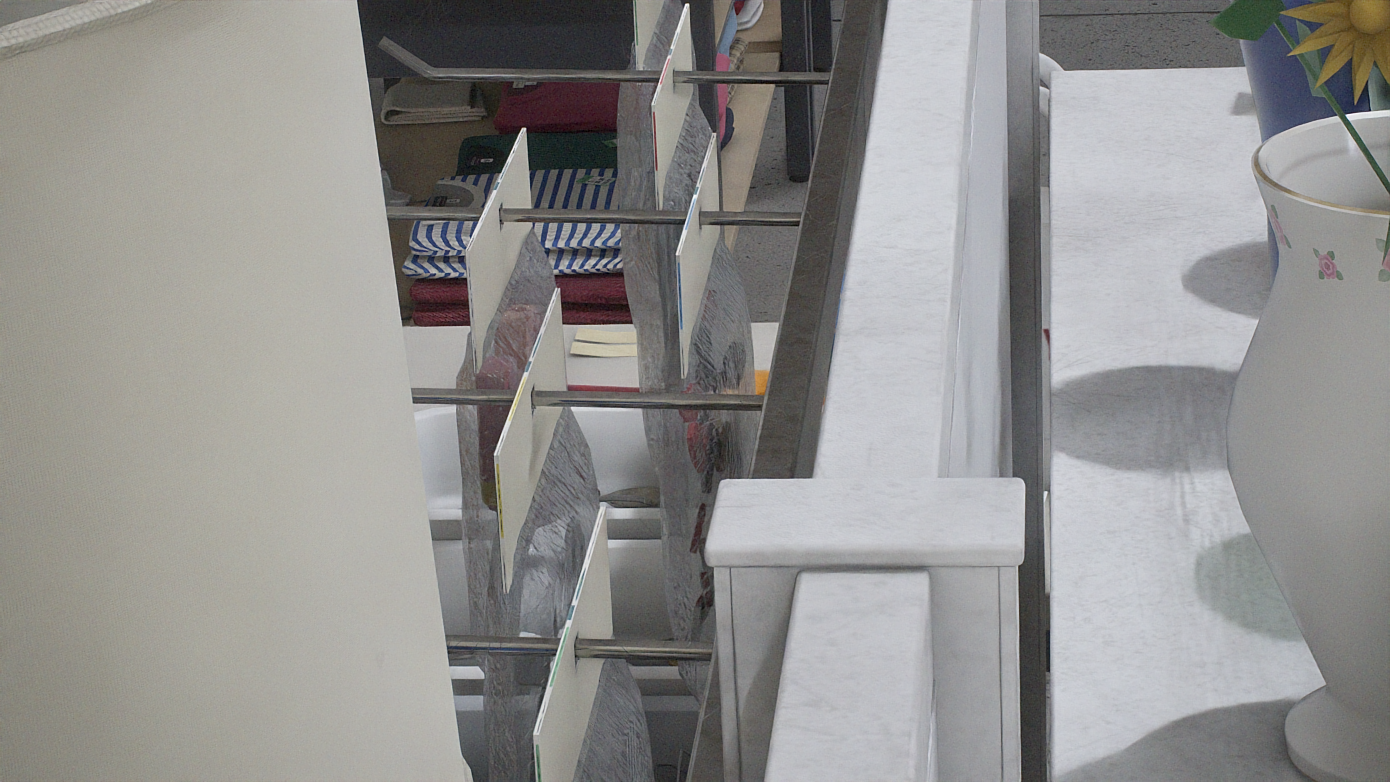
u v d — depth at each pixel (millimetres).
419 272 4110
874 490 822
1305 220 1111
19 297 526
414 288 4128
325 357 590
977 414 1232
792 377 1133
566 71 1513
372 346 612
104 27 527
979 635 800
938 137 1096
